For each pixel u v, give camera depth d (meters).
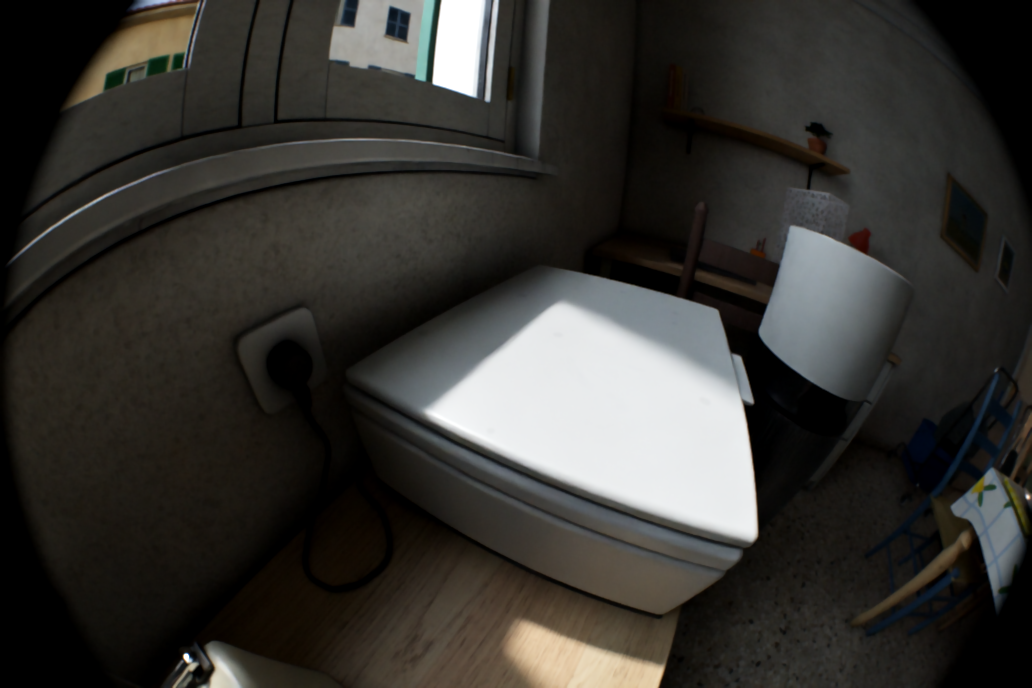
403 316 0.359
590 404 0.220
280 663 0.086
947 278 0.466
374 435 0.252
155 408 0.107
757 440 0.399
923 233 0.511
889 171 0.523
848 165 0.675
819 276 0.265
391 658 0.164
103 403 0.059
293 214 0.188
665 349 0.300
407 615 0.204
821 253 0.254
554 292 0.417
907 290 0.167
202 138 0.101
